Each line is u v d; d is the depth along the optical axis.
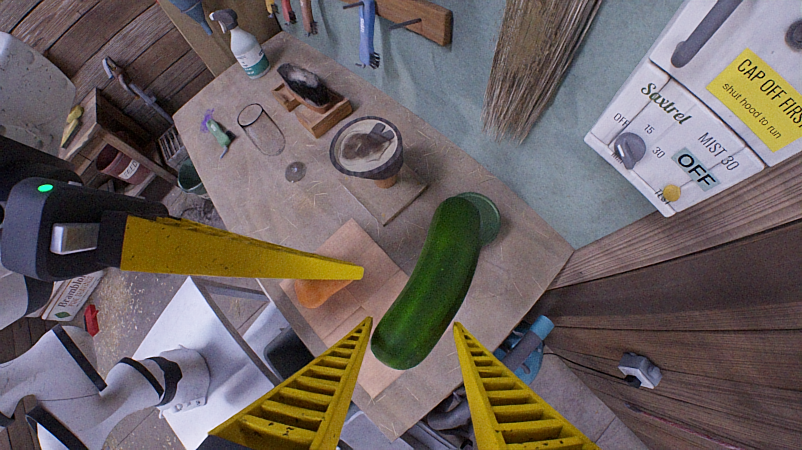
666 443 0.664
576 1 0.178
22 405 0.809
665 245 0.306
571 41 0.222
